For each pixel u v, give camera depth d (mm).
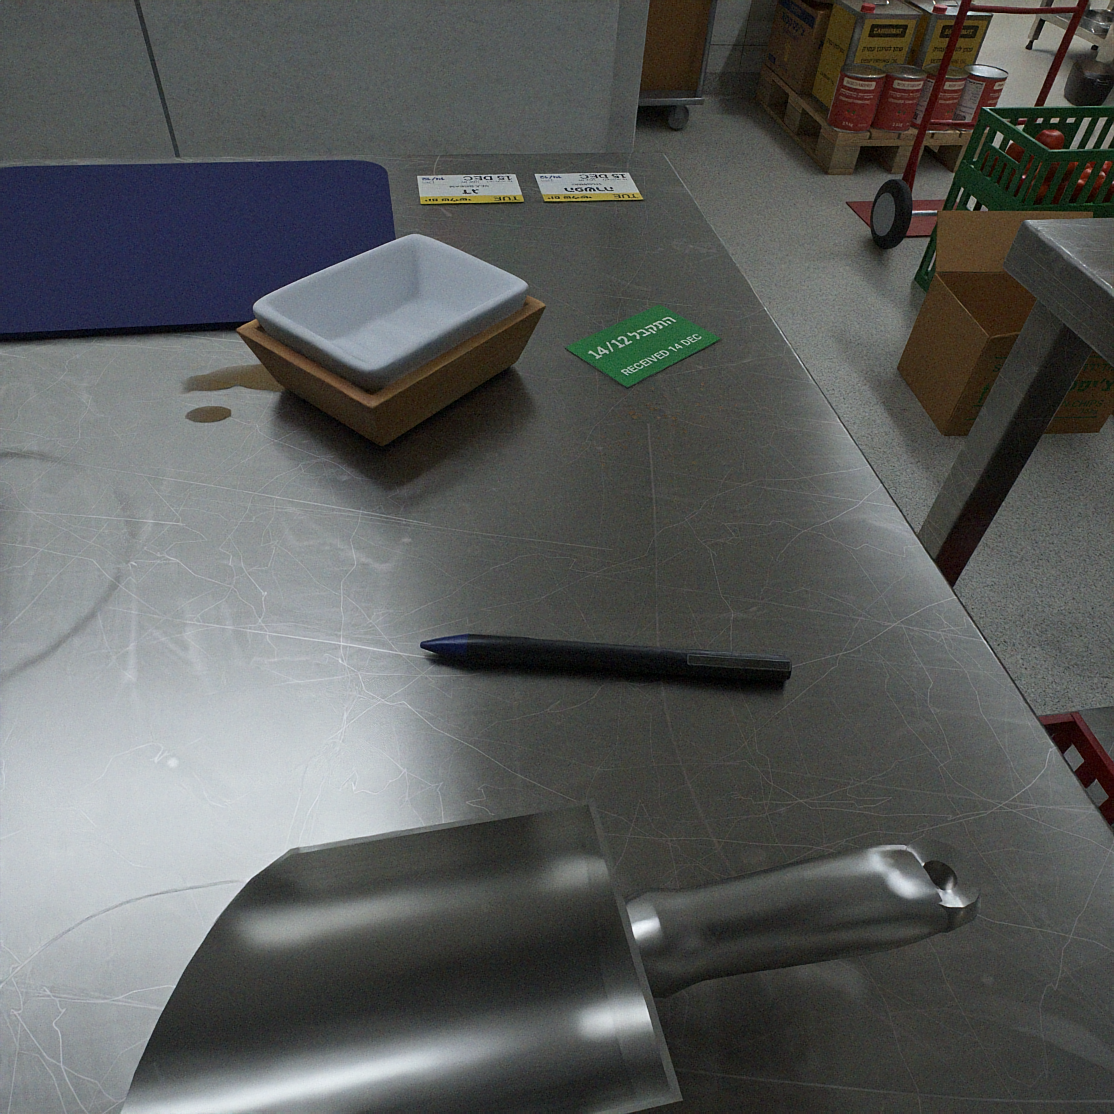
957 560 829
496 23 1442
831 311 2336
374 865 231
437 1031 230
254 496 377
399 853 230
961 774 296
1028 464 1896
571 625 334
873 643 336
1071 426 1972
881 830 280
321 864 226
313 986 233
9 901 249
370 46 1435
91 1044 225
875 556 371
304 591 340
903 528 385
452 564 354
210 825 269
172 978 237
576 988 239
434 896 239
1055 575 1651
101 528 358
